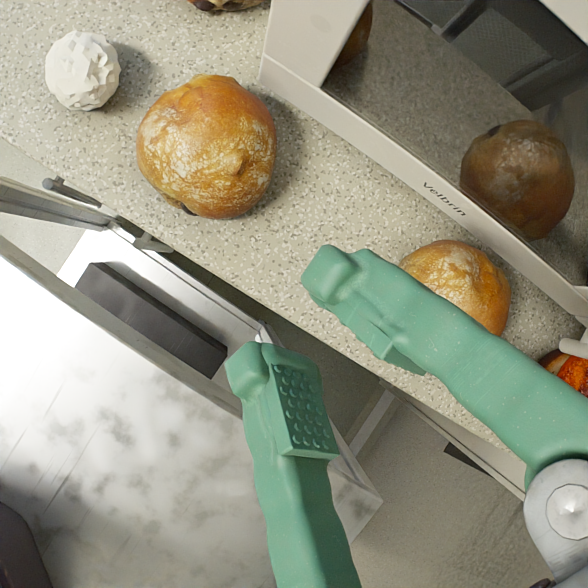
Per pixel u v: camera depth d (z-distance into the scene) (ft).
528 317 1.214
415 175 0.989
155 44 1.000
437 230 1.149
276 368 0.449
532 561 4.844
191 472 0.983
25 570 0.859
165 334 3.145
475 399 0.282
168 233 1.046
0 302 0.888
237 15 1.024
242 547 1.018
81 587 0.964
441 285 0.973
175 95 0.888
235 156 0.871
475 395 0.283
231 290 4.011
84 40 0.849
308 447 0.401
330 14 0.606
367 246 1.123
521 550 4.795
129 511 0.968
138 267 3.395
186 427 0.973
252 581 1.030
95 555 0.964
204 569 1.008
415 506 4.491
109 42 0.982
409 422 4.389
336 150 1.091
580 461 0.214
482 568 4.724
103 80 0.882
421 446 4.435
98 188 1.011
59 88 0.869
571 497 0.209
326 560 0.339
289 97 0.985
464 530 4.624
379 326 0.365
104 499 0.957
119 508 0.964
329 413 4.249
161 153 0.859
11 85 0.953
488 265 1.029
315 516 0.367
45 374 0.916
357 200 1.109
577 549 0.197
